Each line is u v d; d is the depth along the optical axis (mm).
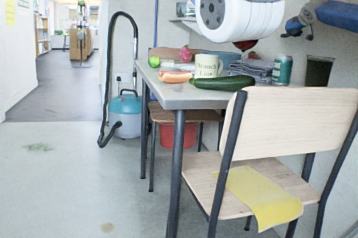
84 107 3101
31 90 3767
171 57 1749
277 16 344
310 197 785
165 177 1715
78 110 2976
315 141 688
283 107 606
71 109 2997
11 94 2982
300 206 746
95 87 4176
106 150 2041
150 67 1245
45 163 1769
